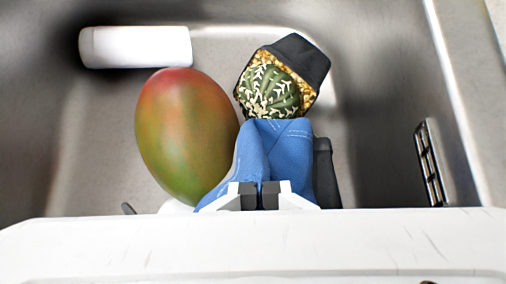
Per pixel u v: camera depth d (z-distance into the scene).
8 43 0.346
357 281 0.116
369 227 0.137
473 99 0.243
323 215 0.146
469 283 0.114
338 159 0.418
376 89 0.356
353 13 0.391
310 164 0.313
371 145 0.368
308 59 0.391
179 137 0.315
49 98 0.403
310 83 0.364
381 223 0.139
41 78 0.390
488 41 0.260
